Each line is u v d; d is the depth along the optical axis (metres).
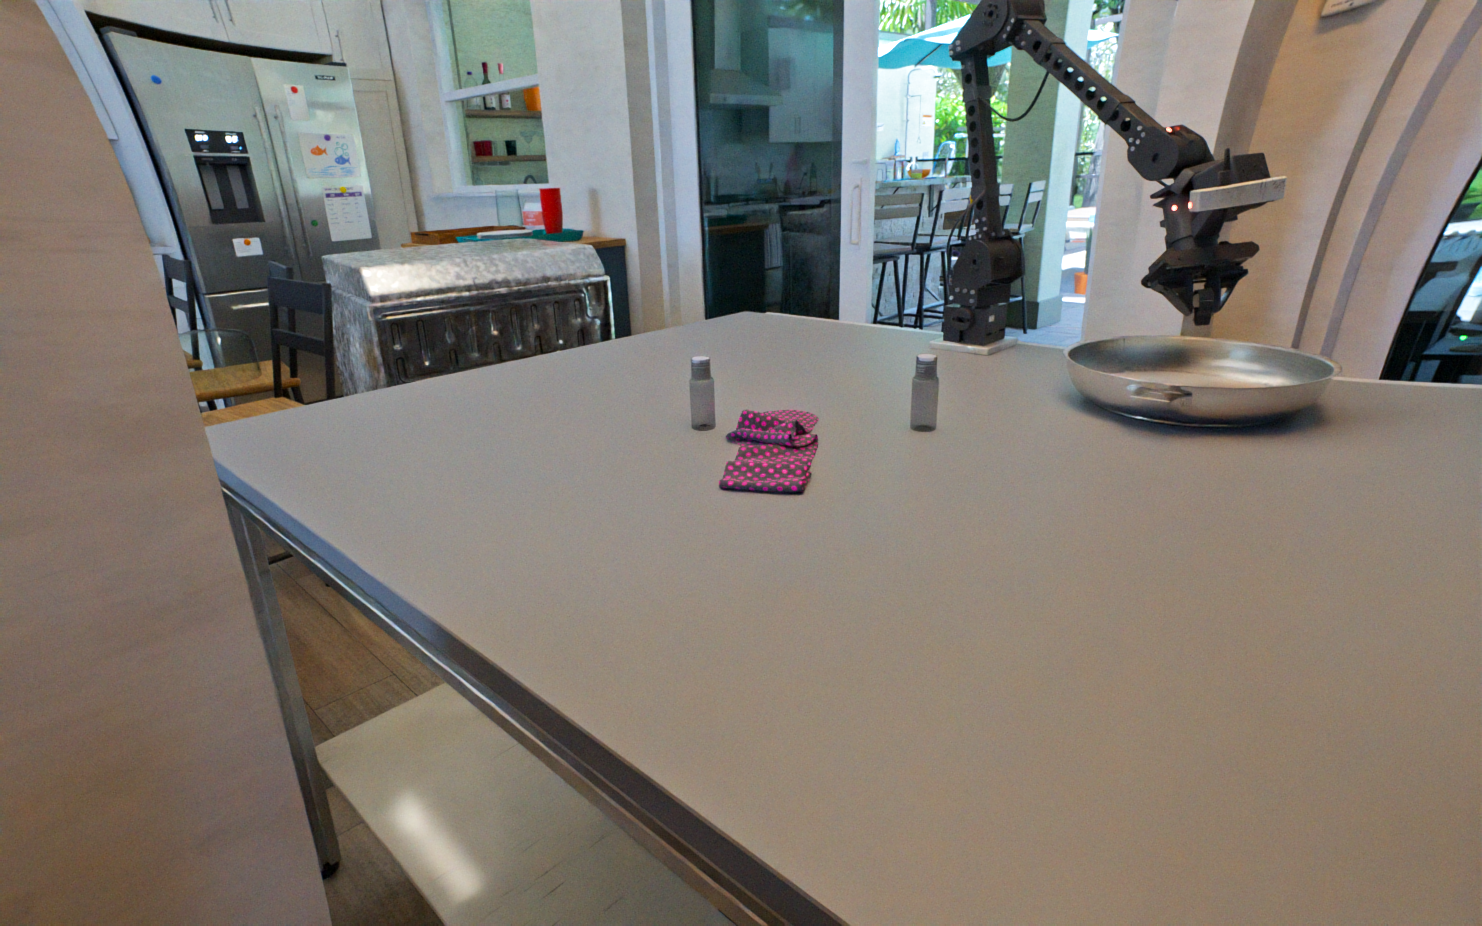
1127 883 0.397
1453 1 1.704
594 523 0.824
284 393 2.784
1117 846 0.417
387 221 4.711
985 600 0.651
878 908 0.387
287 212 4.155
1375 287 1.913
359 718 1.892
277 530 0.987
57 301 0.434
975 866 0.408
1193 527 0.763
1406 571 0.679
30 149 0.421
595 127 3.434
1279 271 1.854
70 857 0.503
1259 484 0.854
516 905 1.113
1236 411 0.990
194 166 3.843
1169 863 0.408
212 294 4.003
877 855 0.417
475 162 5.524
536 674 0.579
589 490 0.911
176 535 0.492
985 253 1.410
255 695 0.546
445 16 4.442
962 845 0.421
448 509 0.875
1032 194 5.157
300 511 0.887
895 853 0.417
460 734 1.459
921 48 7.728
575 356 1.591
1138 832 0.426
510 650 0.610
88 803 0.500
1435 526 0.756
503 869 1.171
